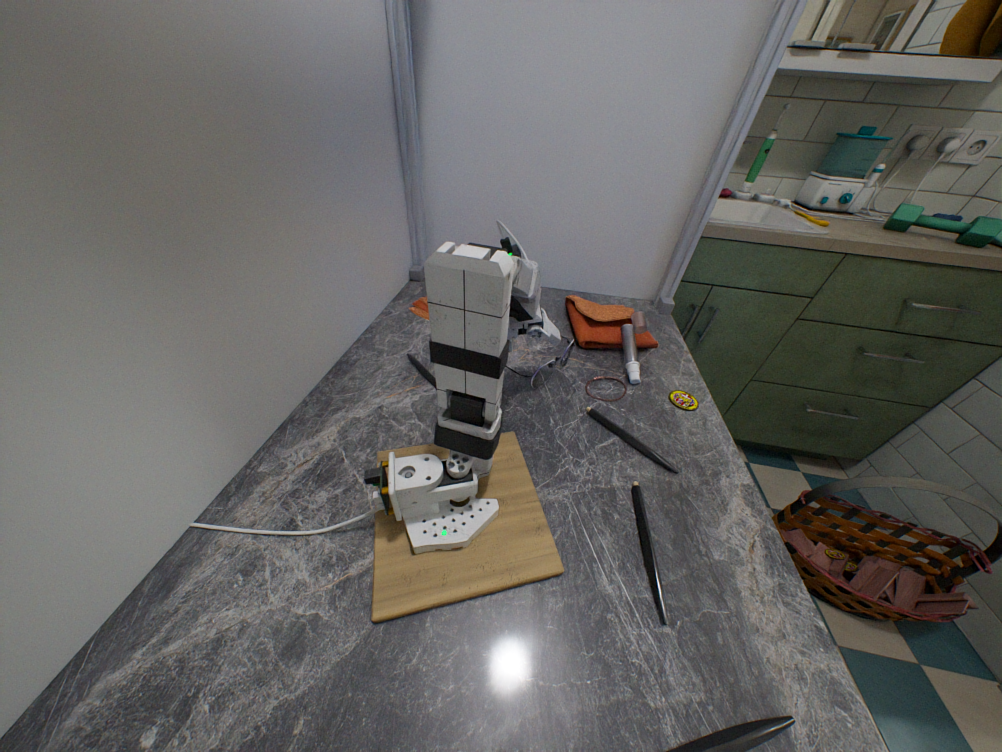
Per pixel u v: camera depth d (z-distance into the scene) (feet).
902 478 2.712
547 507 1.191
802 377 3.541
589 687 0.829
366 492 1.192
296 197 1.294
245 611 0.905
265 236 1.179
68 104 0.664
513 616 0.933
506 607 0.949
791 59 2.773
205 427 1.064
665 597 0.993
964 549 2.870
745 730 0.769
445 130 2.053
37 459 0.698
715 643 0.914
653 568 1.026
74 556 0.784
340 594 0.948
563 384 1.717
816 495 3.048
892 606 2.787
